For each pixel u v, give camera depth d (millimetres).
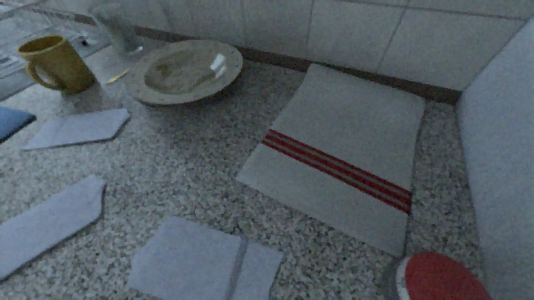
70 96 424
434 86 370
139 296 206
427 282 156
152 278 211
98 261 227
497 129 255
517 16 266
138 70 390
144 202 269
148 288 206
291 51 442
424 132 329
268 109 377
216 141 332
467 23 291
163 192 278
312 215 248
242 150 319
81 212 258
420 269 163
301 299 200
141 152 323
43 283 216
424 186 270
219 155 314
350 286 205
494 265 202
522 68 249
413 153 299
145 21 566
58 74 391
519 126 227
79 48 572
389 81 394
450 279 156
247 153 315
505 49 289
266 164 292
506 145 235
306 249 227
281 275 213
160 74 410
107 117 370
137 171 301
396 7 312
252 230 242
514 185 210
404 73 376
